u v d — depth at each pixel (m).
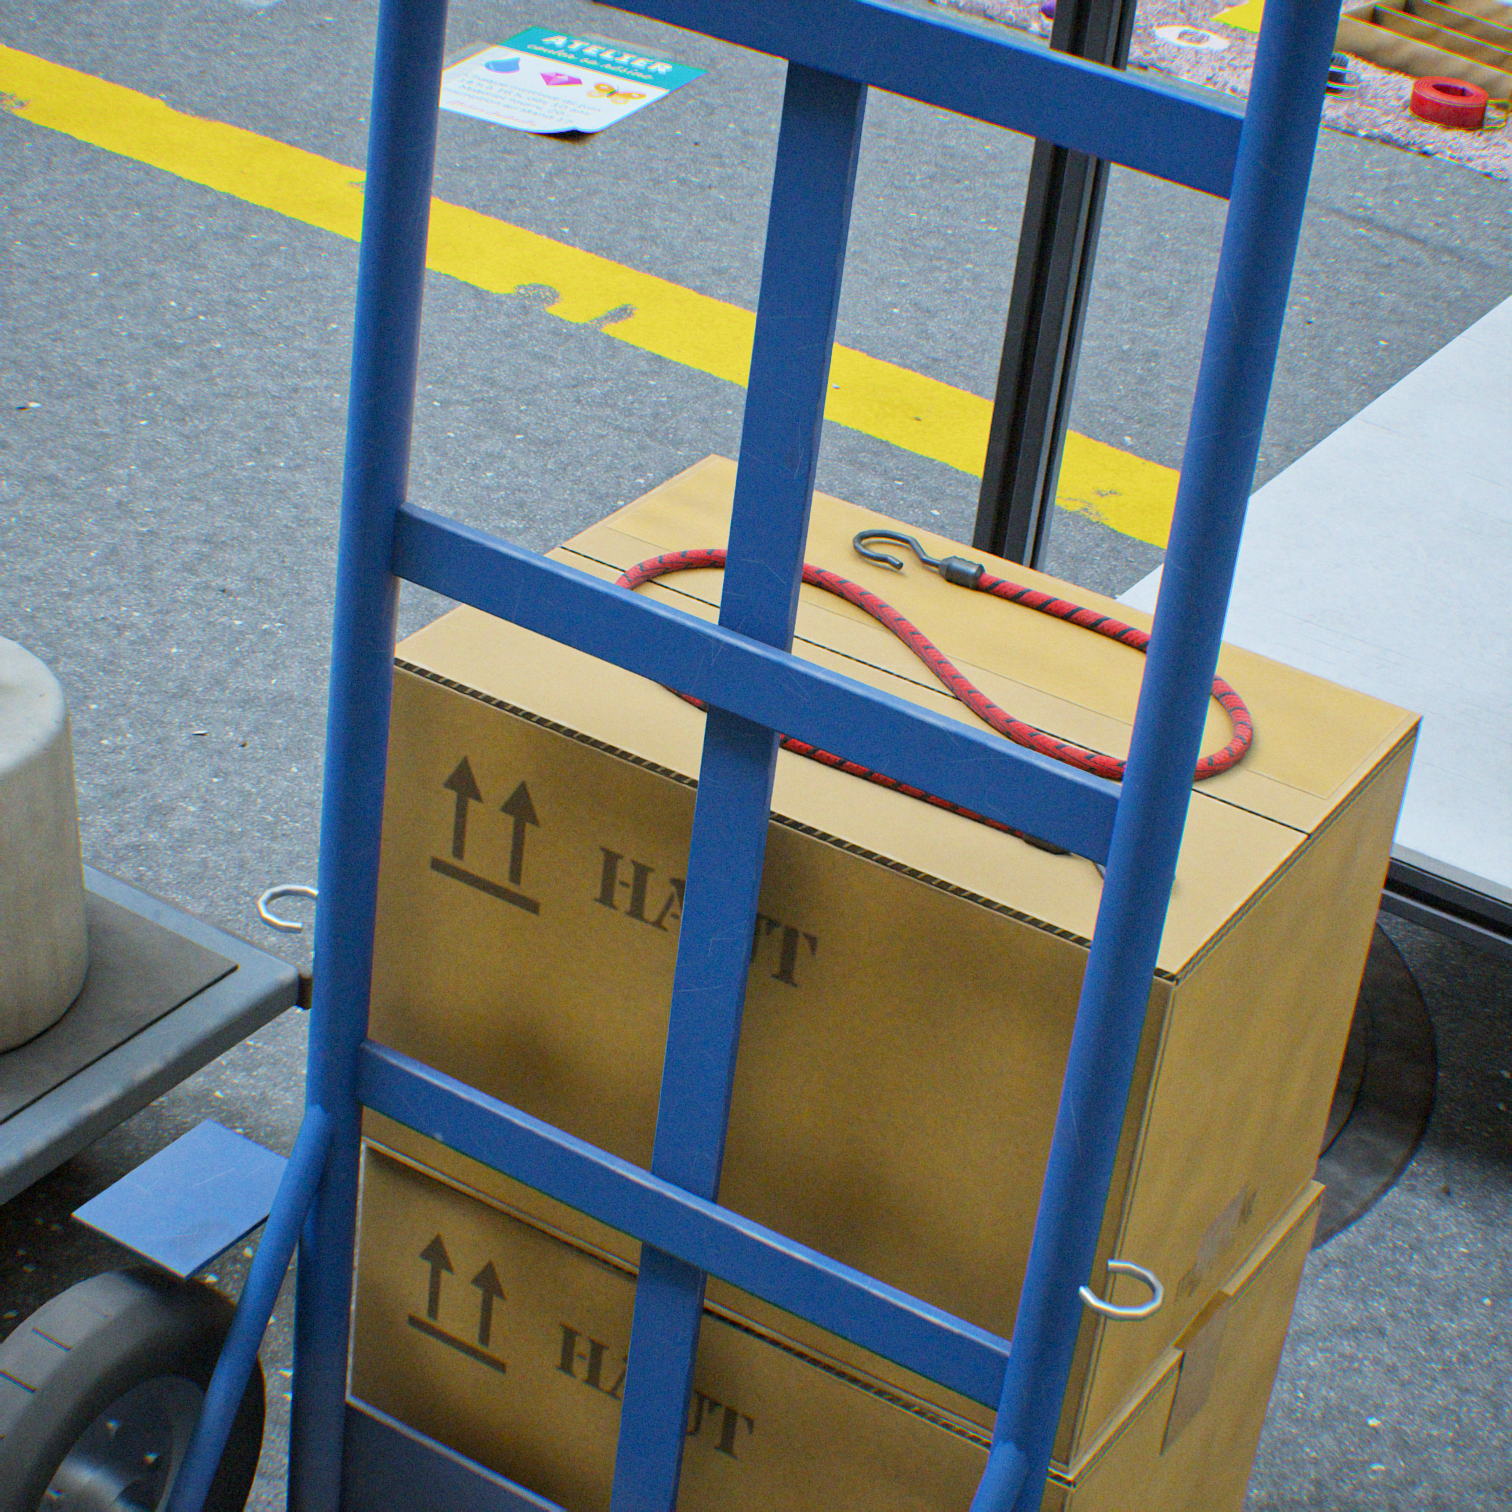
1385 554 2.260
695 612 1.491
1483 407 2.501
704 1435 1.506
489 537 1.337
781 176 1.212
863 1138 1.394
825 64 1.176
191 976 1.828
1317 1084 1.549
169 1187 1.517
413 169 1.280
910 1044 1.363
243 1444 1.581
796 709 1.283
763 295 1.234
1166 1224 1.401
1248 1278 1.539
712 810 1.333
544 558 1.327
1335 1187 2.032
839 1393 1.454
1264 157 1.091
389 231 1.291
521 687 1.417
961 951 1.334
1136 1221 1.359
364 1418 1.585
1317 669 2.105
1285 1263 1.589
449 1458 1.564
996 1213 1.373
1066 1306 1.311
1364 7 4.002
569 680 1.426
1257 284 1.111
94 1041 1.766
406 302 1.308
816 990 1.378
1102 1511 1.465
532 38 3.675
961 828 1.360
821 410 1.242
